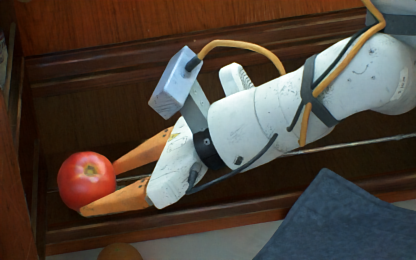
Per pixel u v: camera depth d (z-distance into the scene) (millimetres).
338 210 1720
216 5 1606
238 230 1733
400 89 1111
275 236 1697
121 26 1605
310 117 1149
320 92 1126
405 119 1944
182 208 1710
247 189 1806
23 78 1471
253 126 1175
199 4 1603
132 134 1983
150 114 1971
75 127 1967
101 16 1596
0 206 1295
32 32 1596
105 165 1287
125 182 1868
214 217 1713
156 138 1302
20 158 1579
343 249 1651
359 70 1105
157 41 1611
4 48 1442
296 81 1157
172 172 1196
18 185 1286
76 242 1724
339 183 1706
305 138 1154
